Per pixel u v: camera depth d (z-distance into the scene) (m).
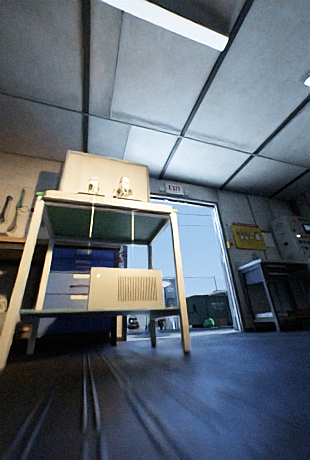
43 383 0.598
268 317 2.526
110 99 2.193
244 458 0.231
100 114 2.381
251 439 0.265
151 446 0.260
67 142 2.714
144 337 2.631
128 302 1.149
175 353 1.051
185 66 1.978
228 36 1.747
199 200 3.504
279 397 0.397
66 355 1.212
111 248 1.991
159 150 2.920
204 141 2.811
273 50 1.905
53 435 0.303
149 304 1.180
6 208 2.396
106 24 1.686
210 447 0.252
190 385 0.496
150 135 2.681
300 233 3.376
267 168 3.373
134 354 1.097
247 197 3.955
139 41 1.791
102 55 1.869
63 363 0.928
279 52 1.922
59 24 1.676
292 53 1.937
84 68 1.928
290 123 2.615
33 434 0.311
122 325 2.257
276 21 1.729
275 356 0.819
